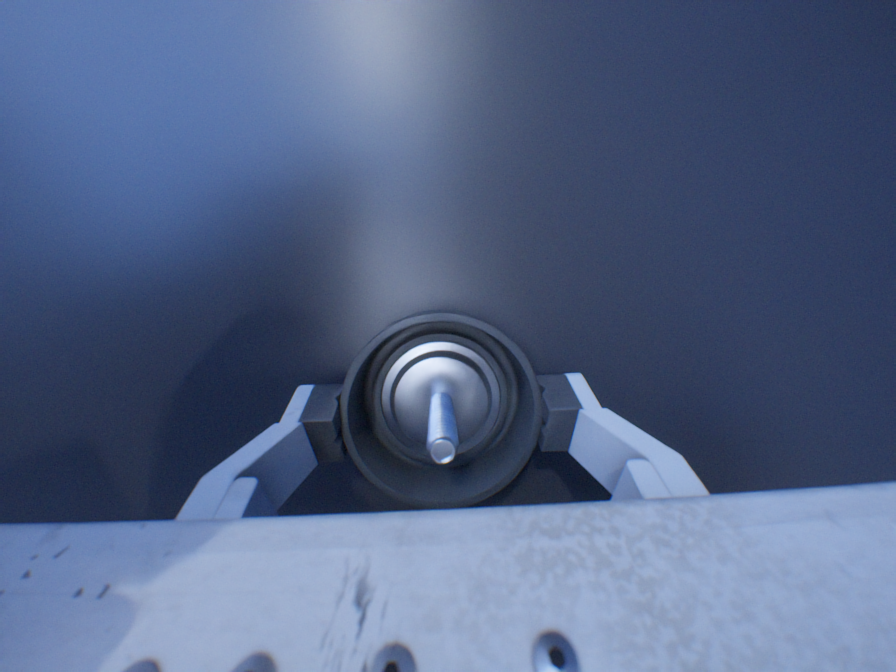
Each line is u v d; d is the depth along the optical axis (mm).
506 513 59
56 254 112
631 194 114
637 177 113
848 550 50
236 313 115
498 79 109
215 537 56
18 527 59
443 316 94
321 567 52
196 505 69
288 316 115
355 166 111
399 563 52
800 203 115
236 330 116
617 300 117
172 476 120
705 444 123
